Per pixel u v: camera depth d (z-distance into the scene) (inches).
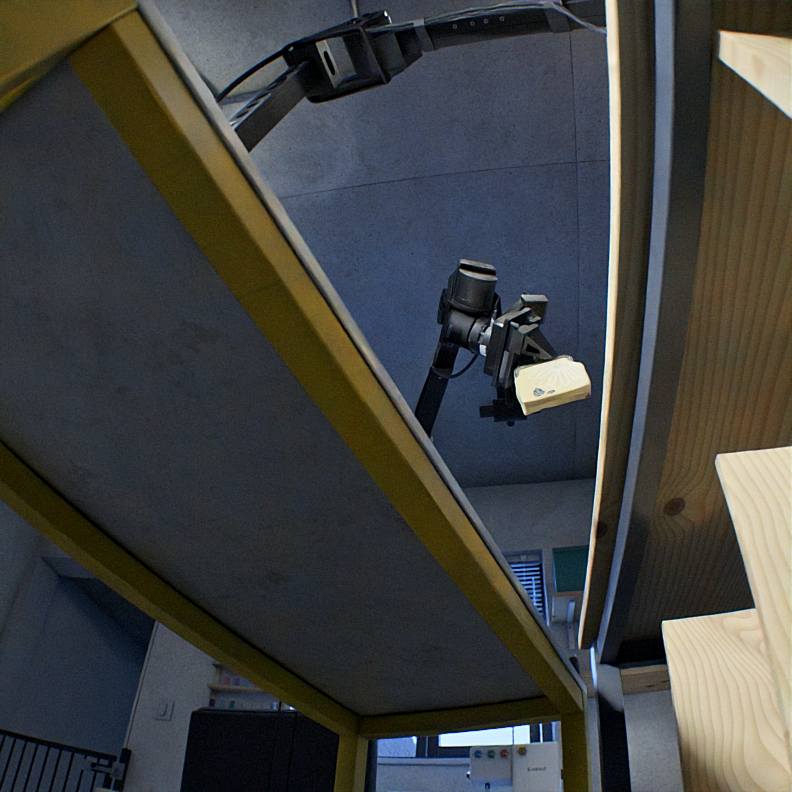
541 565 105.42
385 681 34.01
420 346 91.82
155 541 24.88
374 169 72.85
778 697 11.49
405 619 28.12
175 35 61.19
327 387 16.18
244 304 14.45
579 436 103.21
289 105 27.47
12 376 18.53
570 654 88.70
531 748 65.18
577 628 91.45
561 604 88.26
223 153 12.83
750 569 13.73
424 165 72.14
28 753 104.76
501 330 34.01
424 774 79.63
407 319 88.51
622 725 29.87
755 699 20.11
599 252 78.77
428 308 86.97
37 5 7.93
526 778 62.75
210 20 60.09
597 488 24.82
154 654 99.35
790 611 12.66
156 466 21.26
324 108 67.60
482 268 36.01
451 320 36.16
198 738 45.82
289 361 15.63
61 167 13.36
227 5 58.92
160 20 11.33
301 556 24.72
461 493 21.86
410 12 59.30
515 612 24.71
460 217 76.79
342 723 36.93
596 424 101.00
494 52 61.89
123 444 20.54
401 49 28.13
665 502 24.63
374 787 41.21
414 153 71.12
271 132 69.87
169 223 14.49
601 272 80.88
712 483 23.66
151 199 14.02
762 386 19.89
